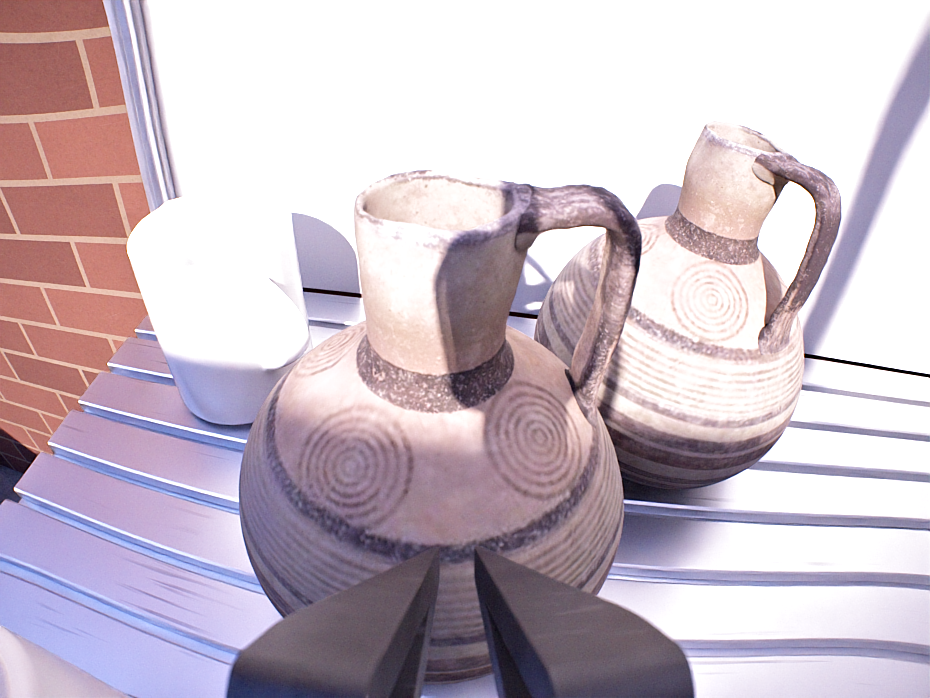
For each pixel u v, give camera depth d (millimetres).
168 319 298
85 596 262
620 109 342
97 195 555
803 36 277
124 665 226
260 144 400
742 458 262
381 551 161
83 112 483
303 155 402
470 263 141
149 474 324
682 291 250
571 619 80
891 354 420
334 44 341
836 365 430
